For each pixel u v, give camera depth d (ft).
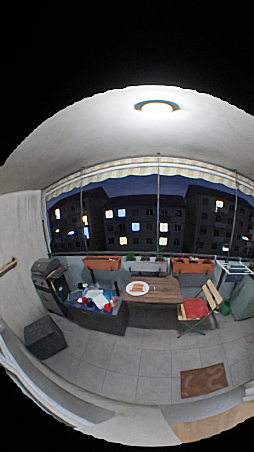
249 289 4.055
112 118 0.712
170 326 5.155
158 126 1.245
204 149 2.092
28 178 1.415
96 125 0.815
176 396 1.947
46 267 3.739
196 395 1.815
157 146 2.392
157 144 2.254
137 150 2.662
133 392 2.139
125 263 4.558
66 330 4.183
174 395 2.000
